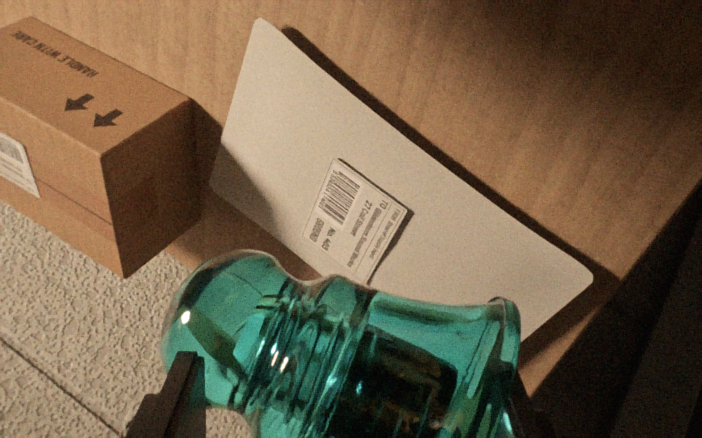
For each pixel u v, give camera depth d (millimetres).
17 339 604
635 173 360
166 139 521
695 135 331
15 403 567
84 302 640
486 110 388
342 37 415
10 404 566
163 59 520
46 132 492
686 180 347
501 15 351
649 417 659
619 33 324
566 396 671
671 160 345
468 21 363
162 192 548
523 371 495
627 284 784
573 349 710
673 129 336
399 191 435
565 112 362
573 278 408
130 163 498
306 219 498
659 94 330
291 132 462
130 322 635
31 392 576
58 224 569
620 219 380
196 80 513
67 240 577
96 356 607
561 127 368
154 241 569
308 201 490
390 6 385
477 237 423
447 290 464
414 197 431
